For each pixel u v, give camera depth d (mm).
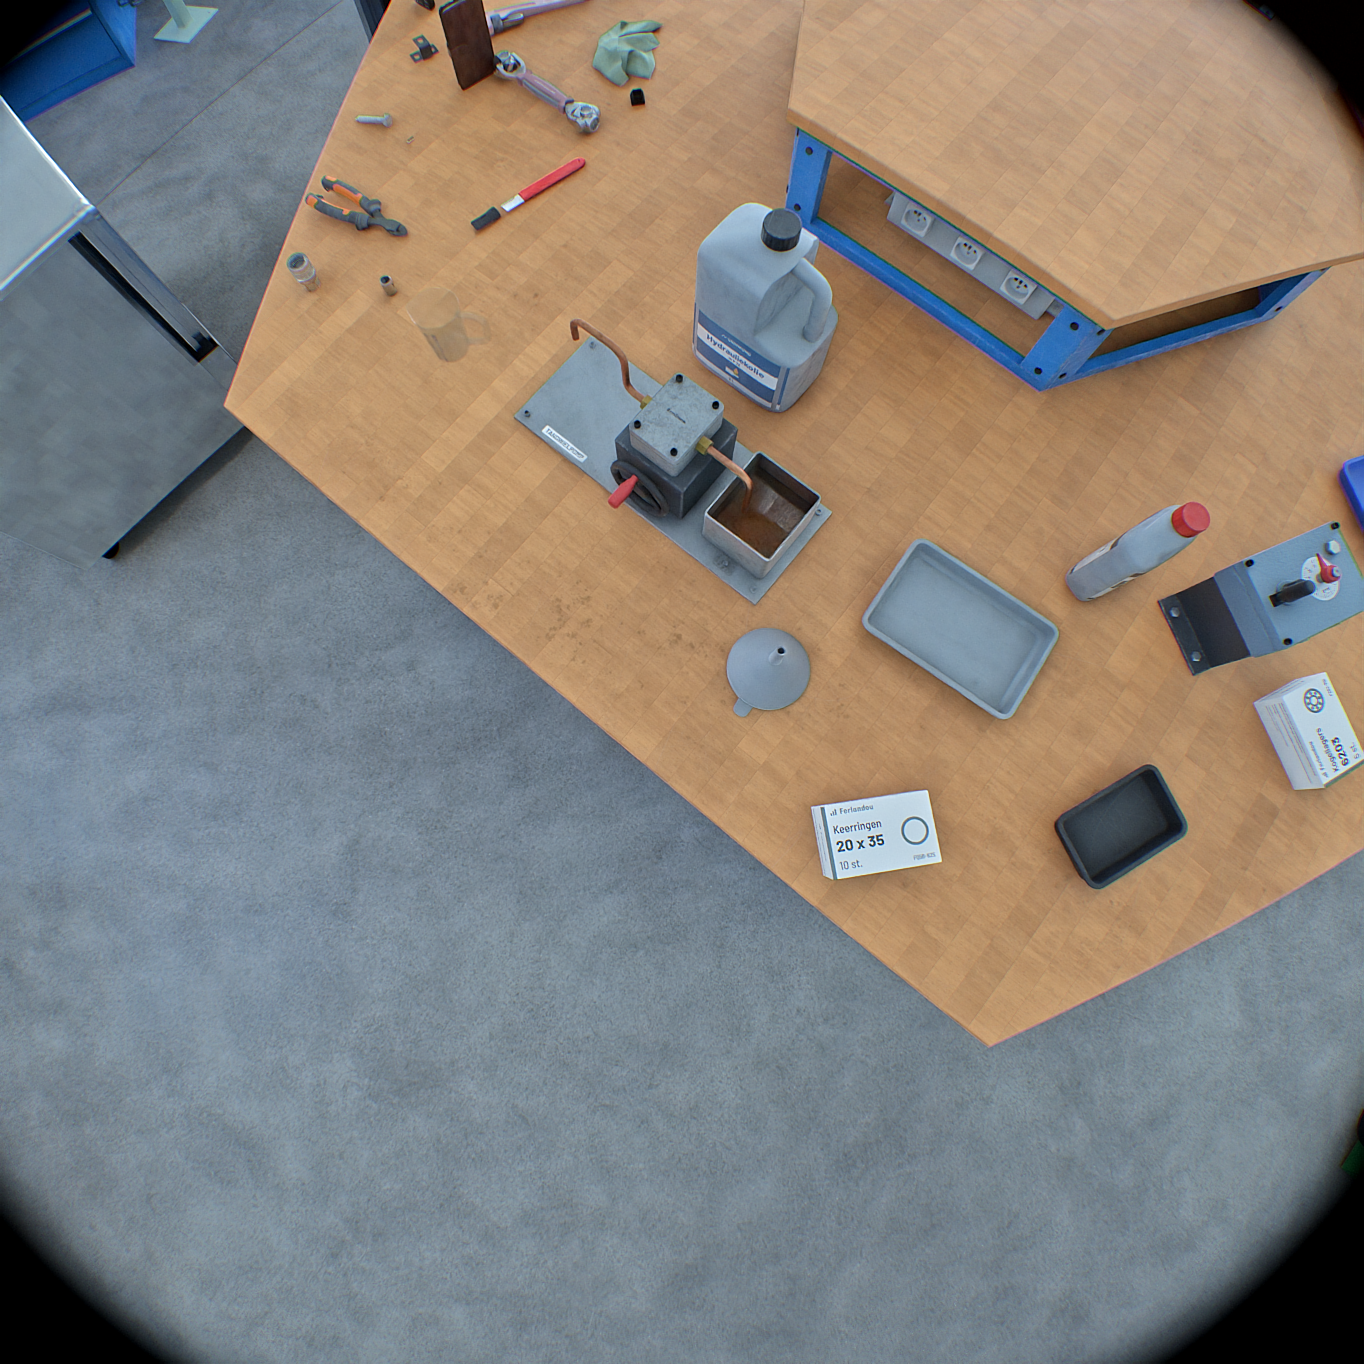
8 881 1827
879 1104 1716
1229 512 1095
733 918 1812
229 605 1986
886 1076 1730
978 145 972
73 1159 1673
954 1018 949
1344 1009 1734
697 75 1277
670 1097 1725
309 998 1773
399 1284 1626
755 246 903
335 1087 1728
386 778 1887
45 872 1833
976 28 1025
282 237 2241
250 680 1942
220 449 2085
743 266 914
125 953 1792
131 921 1809
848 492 1103
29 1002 1760
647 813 1865
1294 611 899
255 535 2028
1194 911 972
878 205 1213
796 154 1075
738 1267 1637
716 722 1032
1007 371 1145
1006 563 1078
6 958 1783
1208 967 1770
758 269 907
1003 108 988
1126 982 1767
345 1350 1585
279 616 1978
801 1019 1761
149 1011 1762
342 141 1253
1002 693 1034
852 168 1230
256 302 2189
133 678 1944
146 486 1888
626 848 1848
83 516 1789
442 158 1240
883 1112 1712
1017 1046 1740
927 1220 1655
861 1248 1643
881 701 1037
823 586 1072
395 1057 1744
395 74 1287
